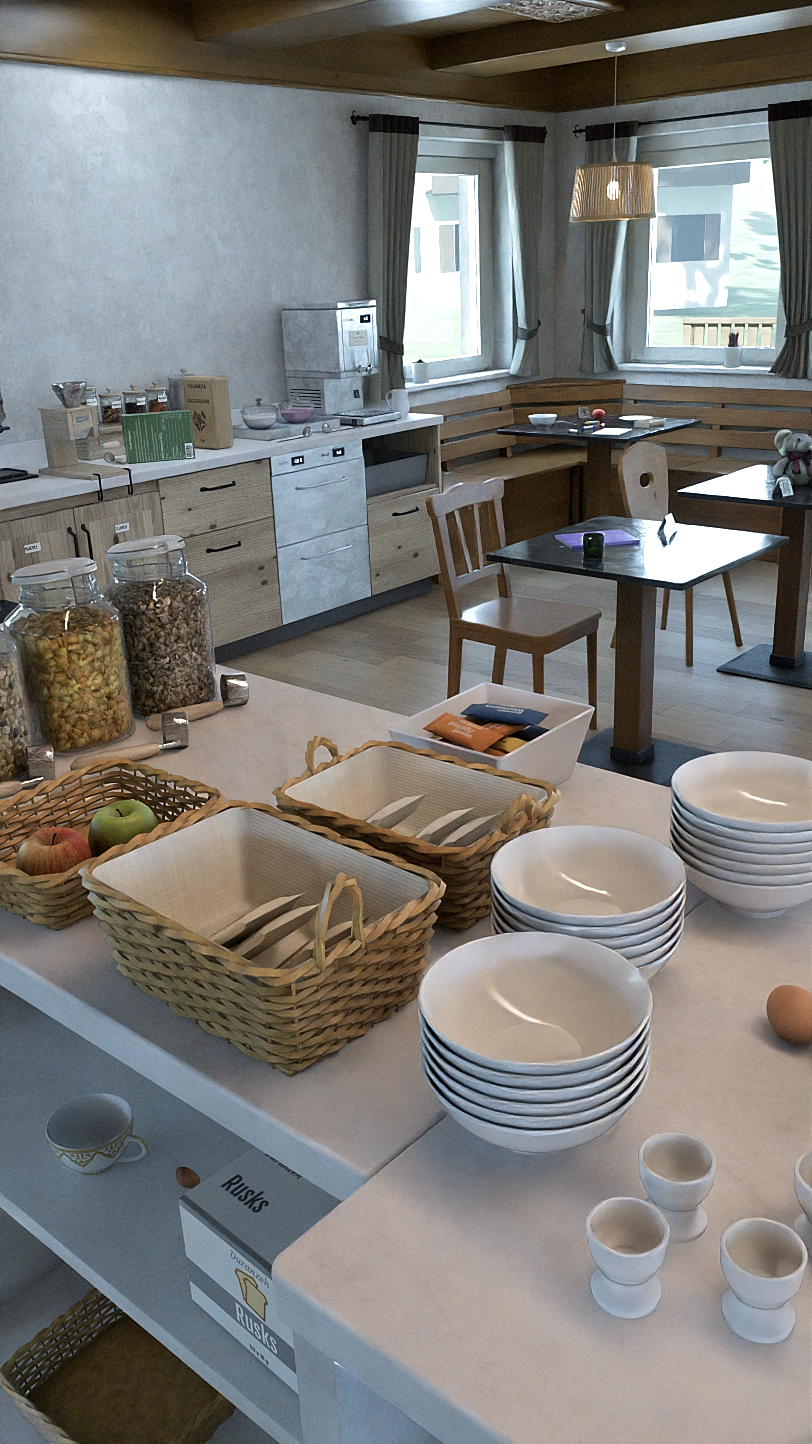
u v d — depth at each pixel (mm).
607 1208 736
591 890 1058
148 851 1098
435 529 4100
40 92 4707
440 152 6622
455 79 6395
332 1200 1150
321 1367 792
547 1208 800
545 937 909
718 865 1085
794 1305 719
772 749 4147
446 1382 679
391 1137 870
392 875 1040
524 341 7221
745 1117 875
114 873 1074
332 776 1274
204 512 4971
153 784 1355
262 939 996
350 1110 900
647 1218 733
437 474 6063
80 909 1170
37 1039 1638
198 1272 1177
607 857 1069
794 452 4639
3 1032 1657
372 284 6184
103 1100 1434
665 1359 687
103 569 4649
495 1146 857
